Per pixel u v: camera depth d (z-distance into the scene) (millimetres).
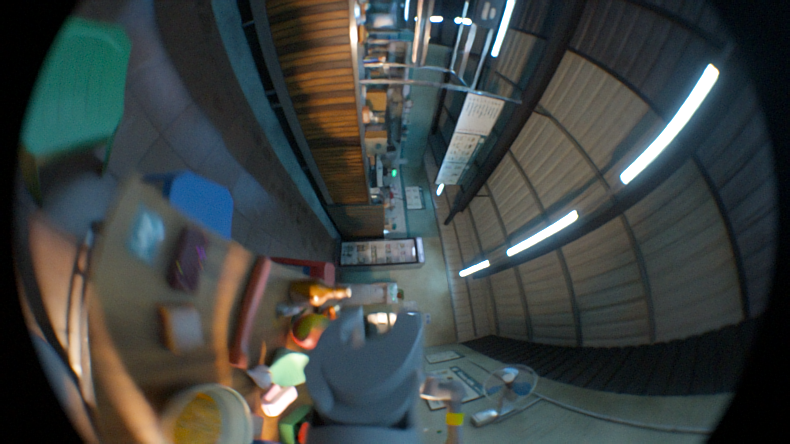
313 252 2320
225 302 208
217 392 90
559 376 835
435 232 4434
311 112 1310
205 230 188
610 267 984
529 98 1434
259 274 298
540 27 1136
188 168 506
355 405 57
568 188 1625
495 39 2174
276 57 802
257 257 327
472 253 4249
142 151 215
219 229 435
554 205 1865
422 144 4720
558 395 571
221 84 587
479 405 886
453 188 5279
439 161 5871
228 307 212
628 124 624
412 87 3209
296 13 563
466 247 4328
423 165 5651
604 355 649
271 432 152
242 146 931
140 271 62
